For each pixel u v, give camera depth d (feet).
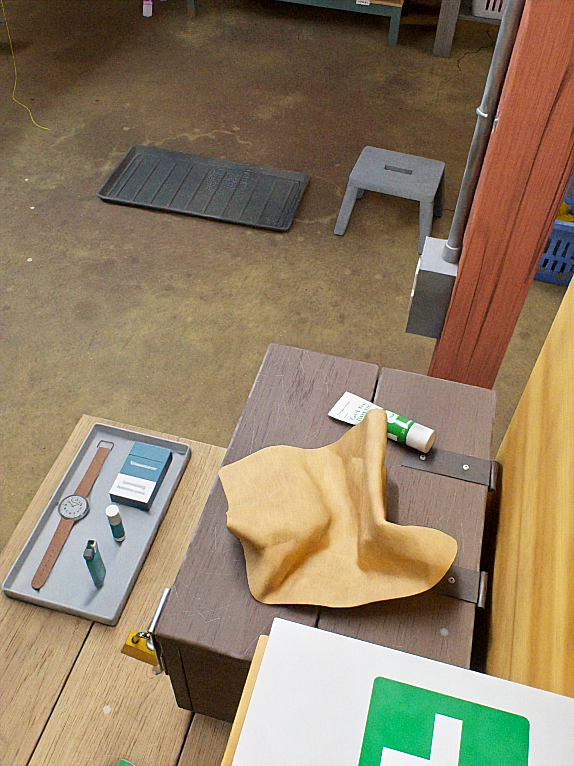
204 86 10.934
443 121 10.481
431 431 2.416
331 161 9.685
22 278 7.934
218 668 2.129
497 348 3.152
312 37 12.181
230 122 10.265
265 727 1.144
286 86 11.020
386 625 2.070
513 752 1.132
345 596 2.064
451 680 1.202
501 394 7.050
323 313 7.724
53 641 2.826
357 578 2.129
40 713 2.650
